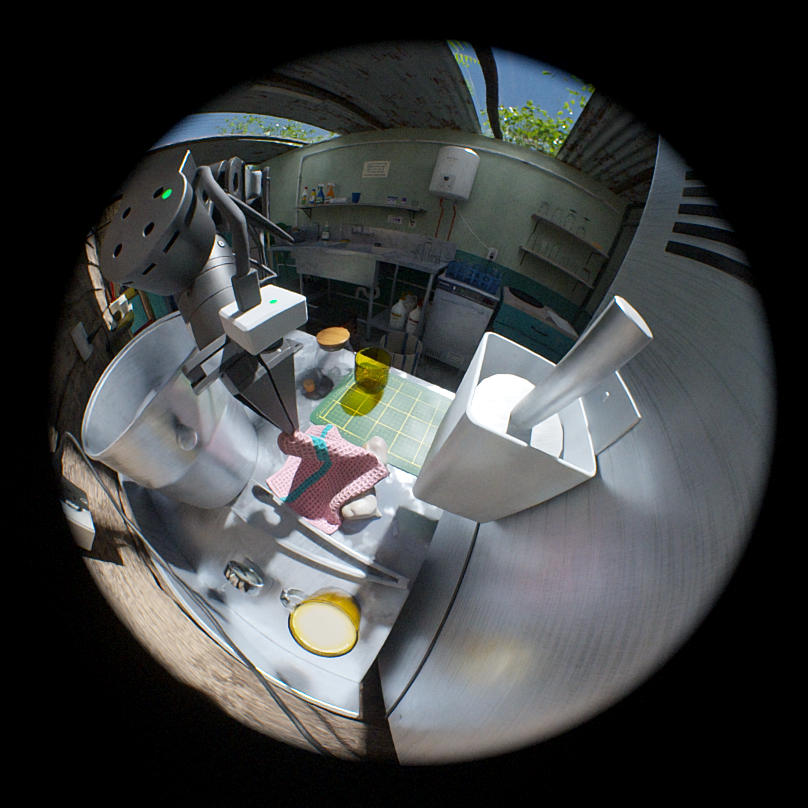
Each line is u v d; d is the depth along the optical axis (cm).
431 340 174.3
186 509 18.9
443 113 43.7
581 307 134.7
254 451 29.8
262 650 7.7
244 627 10.0
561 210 89.8
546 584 7.6
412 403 46.3
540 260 130.9
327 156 100.9
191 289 7.1
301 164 106.2
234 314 6.6
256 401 12.2
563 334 121.8
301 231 170.6
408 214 143.3
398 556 26.0
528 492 11.9
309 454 21.3
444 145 80.3
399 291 207.2
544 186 80.8
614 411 9.1
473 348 163.3
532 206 99.6
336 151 96.0
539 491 11.3
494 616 9.1
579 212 82.3
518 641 5.5
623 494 6.2
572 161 47.3
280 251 209.4
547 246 119.1
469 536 22.6
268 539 22.5
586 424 11.4
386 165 106.8
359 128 71.4
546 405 10.1
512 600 9.0
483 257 151.5
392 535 28.1
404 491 33.4
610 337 5.3
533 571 9.4
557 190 77.9
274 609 15.2
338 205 138.4
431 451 19.3
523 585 9.3
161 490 11.2
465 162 76.1
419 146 85.7
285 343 13.3
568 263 119.8
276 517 25.3
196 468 15.3
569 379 8.1
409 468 36.2
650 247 5.1
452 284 133.4
